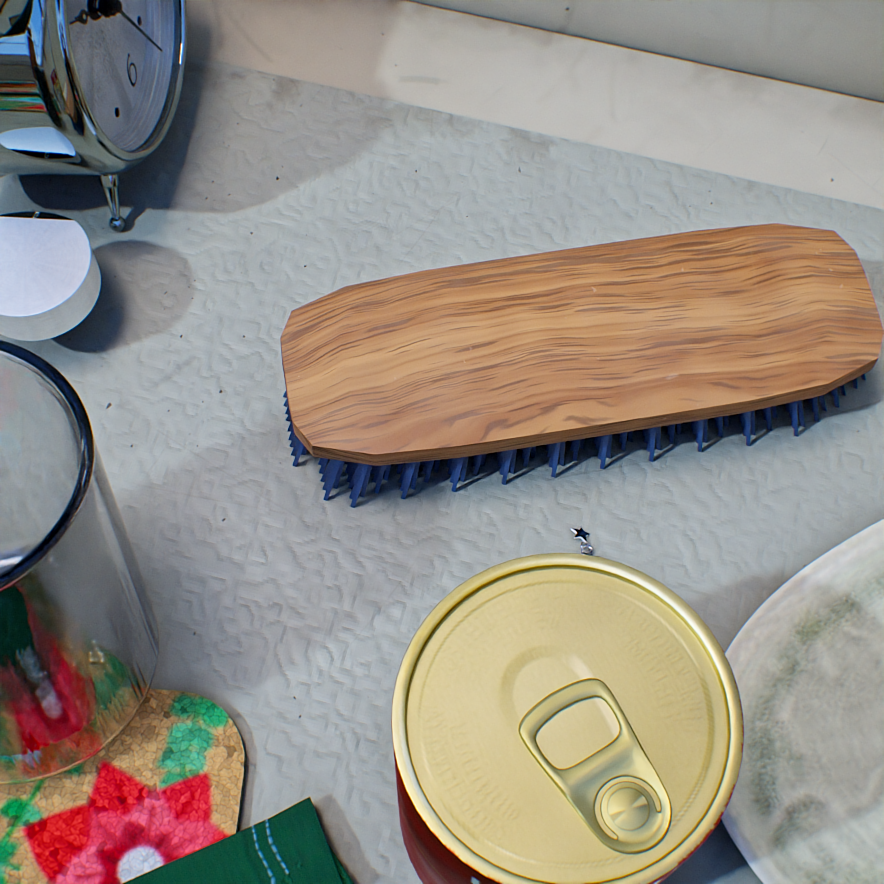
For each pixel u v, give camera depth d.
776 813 0.425
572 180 0.527
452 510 0.472
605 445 0.467
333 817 0.431
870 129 0.539
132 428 0.484
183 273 0.509
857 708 0.439
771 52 0.538
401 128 0.536
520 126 0.538
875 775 0.430
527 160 0.530
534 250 0.514
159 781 0.430
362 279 0.509
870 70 0.533
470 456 0.479
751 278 0.462
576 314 0.455
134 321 0.501
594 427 0.445
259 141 0.533
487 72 0.549
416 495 0.475
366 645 0.453
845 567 0.455
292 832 0.421
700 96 0.545
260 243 0.514
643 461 0.481
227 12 0.559
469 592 0.346
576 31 0.555
